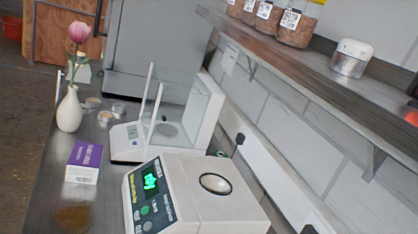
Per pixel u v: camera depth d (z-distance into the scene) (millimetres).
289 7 720
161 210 705
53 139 1027
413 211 595
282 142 981
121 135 1096
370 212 674
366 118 409
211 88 1033
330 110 551
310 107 883
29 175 2111
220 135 1403
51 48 3811
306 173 867
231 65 1370
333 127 797
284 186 866
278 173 897
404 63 646
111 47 1368
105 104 1379
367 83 556
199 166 869
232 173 891
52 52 3836
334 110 543
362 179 702
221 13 1045
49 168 896
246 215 738
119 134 1103
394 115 374
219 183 866
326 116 823
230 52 1395
